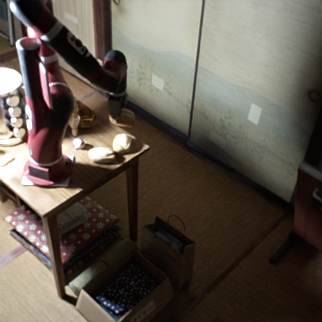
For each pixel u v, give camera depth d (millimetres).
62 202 1909
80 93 3715
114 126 2293
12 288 2394
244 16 2458
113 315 2158
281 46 2388
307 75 2362
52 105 1798
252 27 2456
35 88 1714
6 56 4081
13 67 3954
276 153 2754
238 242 2676
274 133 2693
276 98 2565
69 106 1816
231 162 3065
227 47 2636
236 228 2753
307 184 2071
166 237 2334
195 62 2914
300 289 2463
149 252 2408
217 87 2835
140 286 2234
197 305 2367
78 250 2406
